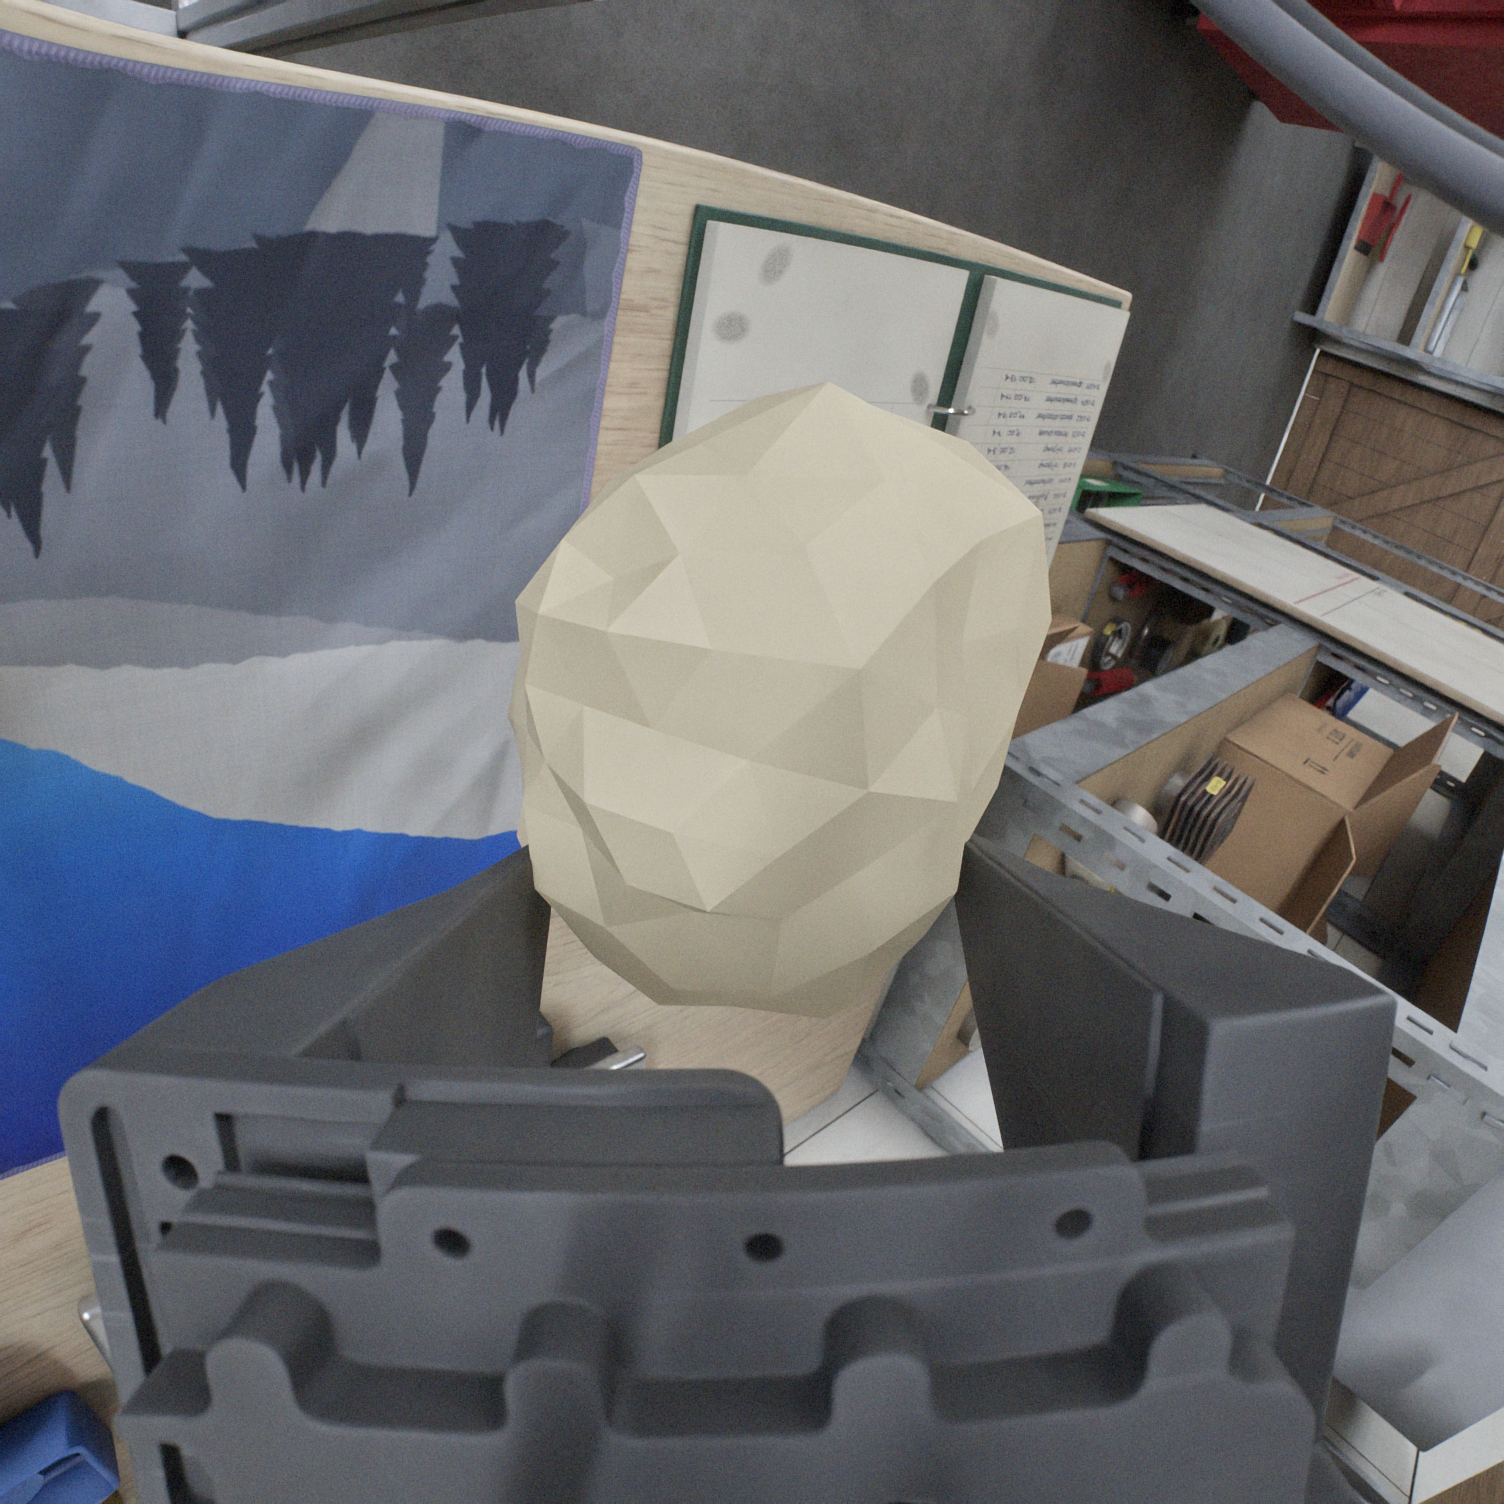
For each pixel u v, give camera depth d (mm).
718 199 294
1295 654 1159
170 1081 61
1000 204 1706
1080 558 1450
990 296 406
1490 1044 501
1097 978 91
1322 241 2990
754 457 113
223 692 260
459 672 321
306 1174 64
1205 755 1011
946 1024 799
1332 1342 74
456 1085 64
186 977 295
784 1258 51
